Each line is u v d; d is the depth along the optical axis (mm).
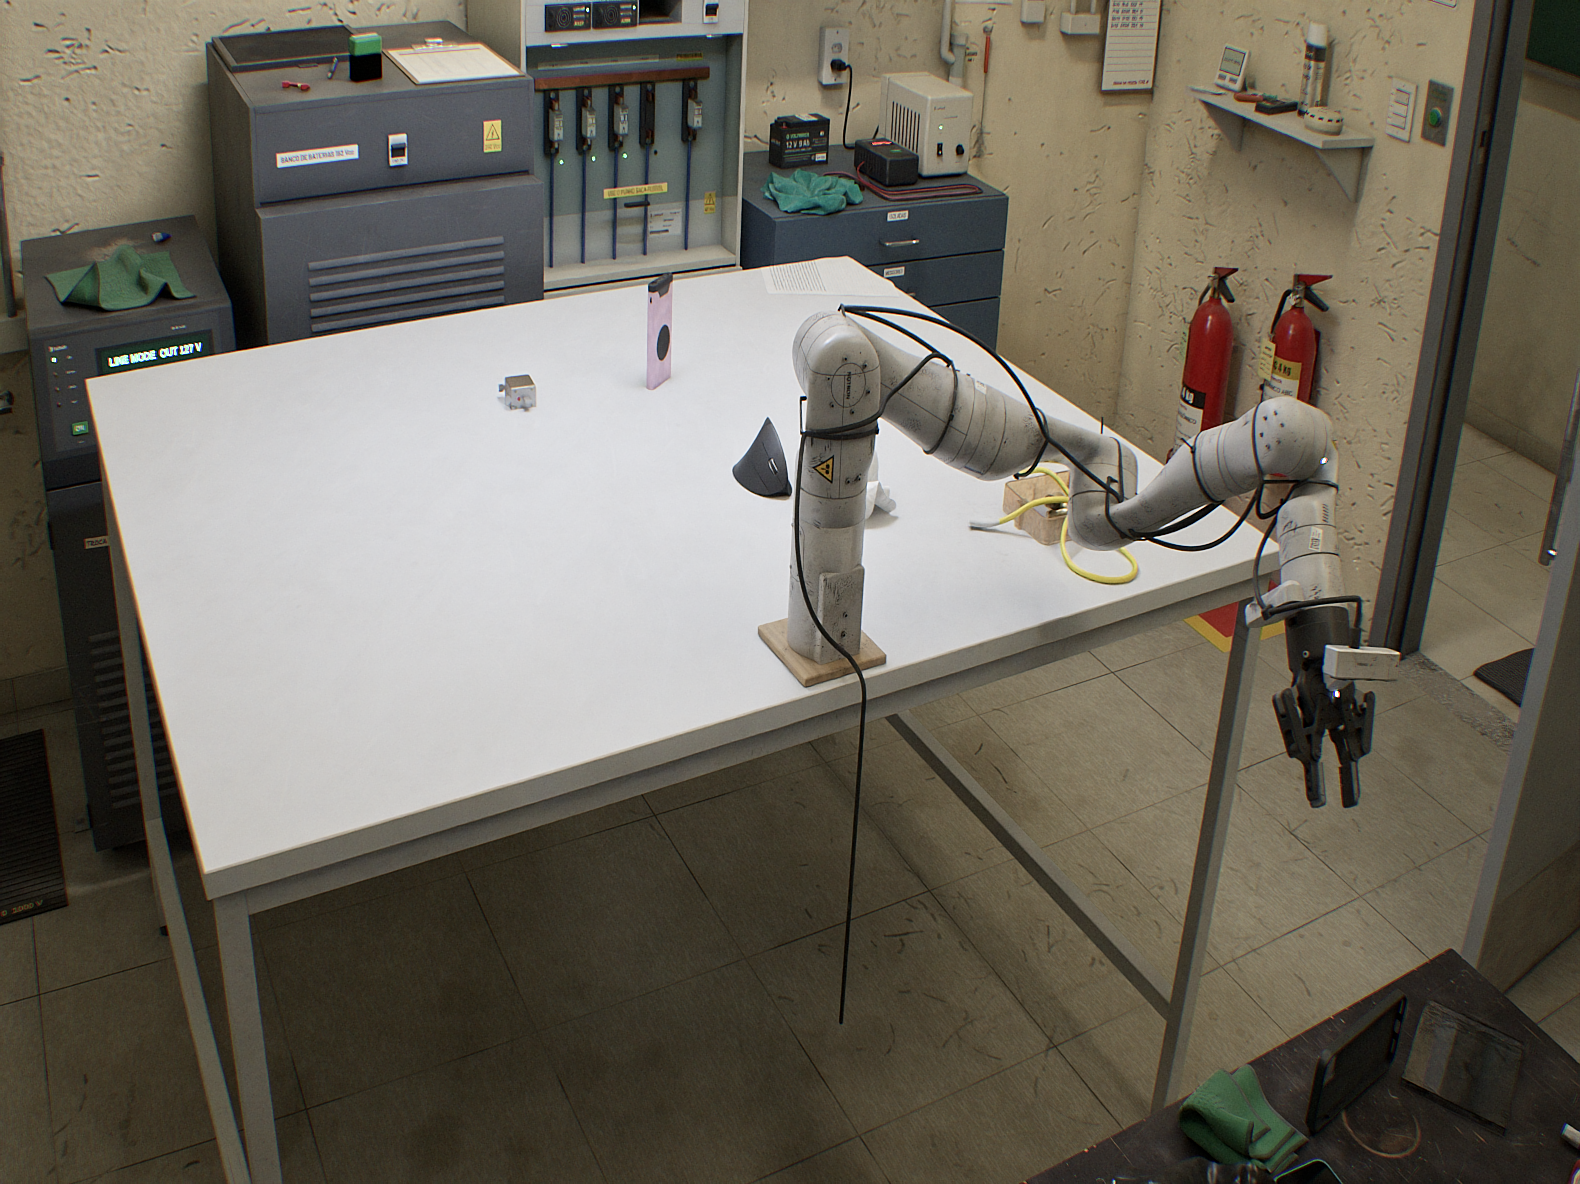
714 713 1776
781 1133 2581
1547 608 2534
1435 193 3643
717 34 3400
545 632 1900
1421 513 3868
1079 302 4685
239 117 2764
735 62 3392
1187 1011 2520
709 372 2637
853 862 1910
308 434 2343
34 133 3051
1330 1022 1654
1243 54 4061
